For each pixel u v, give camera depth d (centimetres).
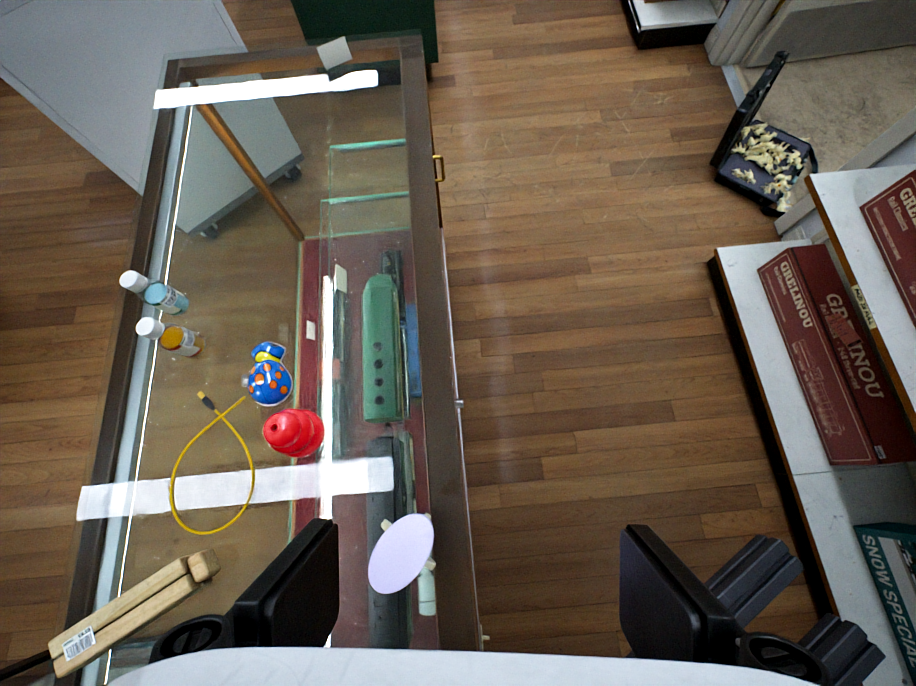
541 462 145.1
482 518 139.8
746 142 179.2
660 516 138.3
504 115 195.3
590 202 178.4
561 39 209.9
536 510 140.1
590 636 128.1
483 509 140.8
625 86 198.6
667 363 154.7
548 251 171.4
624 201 178.0
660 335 158.4
